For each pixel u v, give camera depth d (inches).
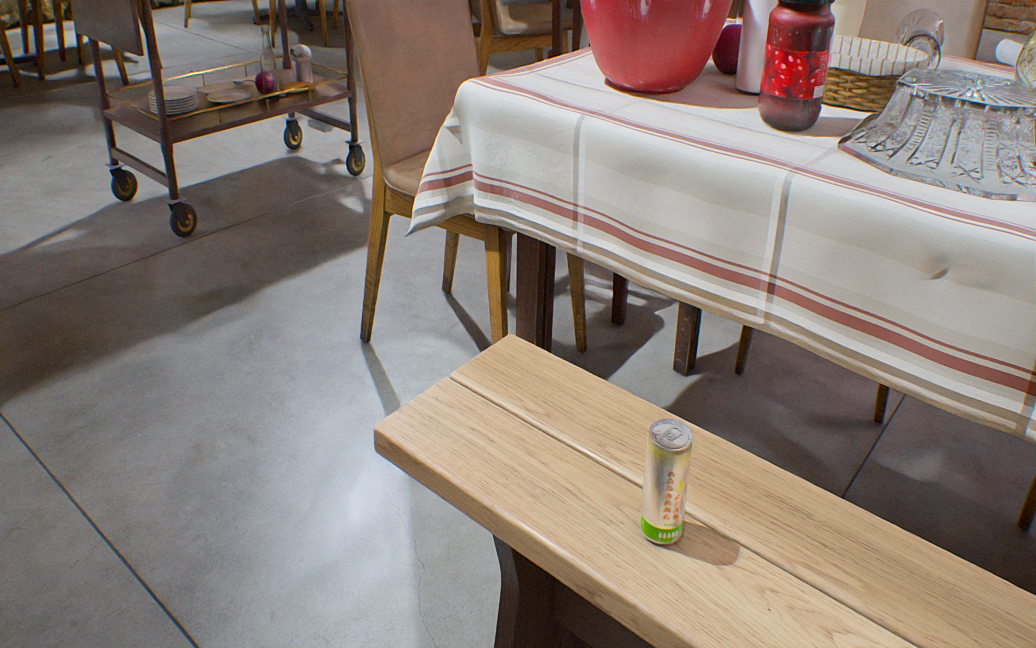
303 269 103.67
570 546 36.94
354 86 126.76
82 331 89.55
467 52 85.43
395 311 95.14
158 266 103.32
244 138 147.30
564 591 46.08
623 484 40.60
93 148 140.59
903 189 39.14
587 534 37.61
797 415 79.86
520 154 51.19
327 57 202.52
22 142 142.29
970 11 79.57
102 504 66.78
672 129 46.17
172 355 85.94
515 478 40.76
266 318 92.98
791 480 41.21
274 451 73.06
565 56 60.43
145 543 63.27
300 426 76.23
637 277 47.51
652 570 35.85
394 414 45.00
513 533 38.49
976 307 35.46
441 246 110.61
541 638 46.84
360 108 165.45
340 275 102.53
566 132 48.18
